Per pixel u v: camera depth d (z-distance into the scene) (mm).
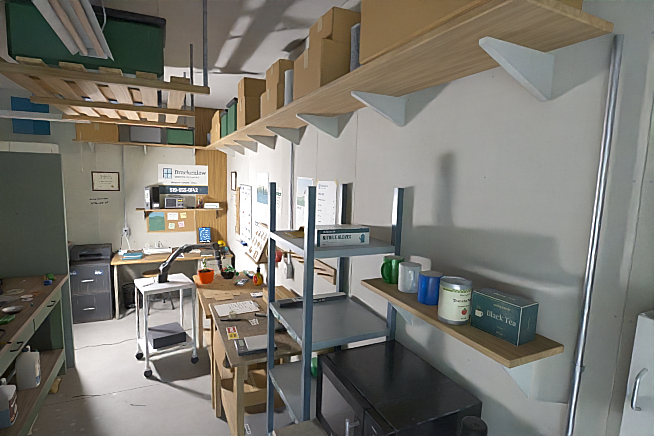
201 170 5165
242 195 4285
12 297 2518
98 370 3252
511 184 1016
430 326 1341
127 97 2180
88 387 2992
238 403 1855
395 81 1192
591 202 825
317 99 1516
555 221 904
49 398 2825
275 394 2569
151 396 2907
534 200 954
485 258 1105
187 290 5300
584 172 838
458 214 1201
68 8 1101
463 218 1181
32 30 1525
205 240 5165
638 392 667
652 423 647
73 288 4147
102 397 2867
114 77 1668
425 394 1114
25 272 3033
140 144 4506
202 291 3181
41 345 3149
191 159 5093
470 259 1159
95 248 4406
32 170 2965
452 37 804
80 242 4645
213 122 4411
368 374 1218
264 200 3417
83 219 4627
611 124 767
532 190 958
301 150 2506
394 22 916
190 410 2754
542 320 941
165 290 3182
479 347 876
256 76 3365
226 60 2907
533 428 970
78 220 4605
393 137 1523
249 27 2232
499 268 1059
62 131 4412
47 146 4125
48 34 1550
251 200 3886
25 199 2970
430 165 1319
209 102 4692
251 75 3335
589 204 830
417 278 1243
